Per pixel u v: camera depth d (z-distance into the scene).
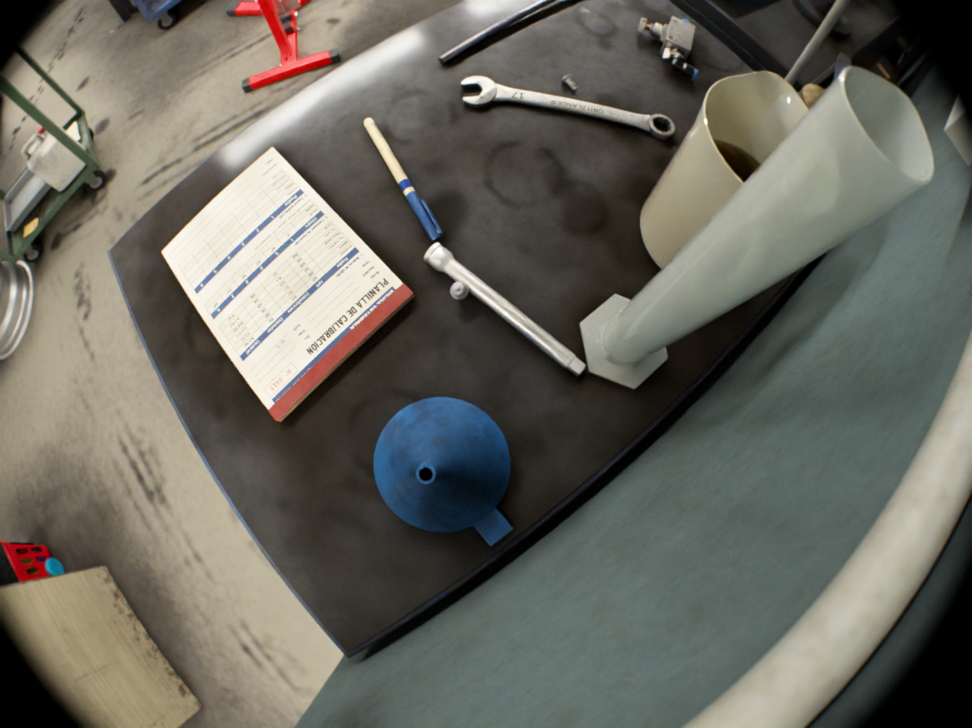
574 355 0.367
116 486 1.223
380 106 0.428
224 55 1.552
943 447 0.065
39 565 1.056
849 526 0.101
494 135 0.418
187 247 0.394
